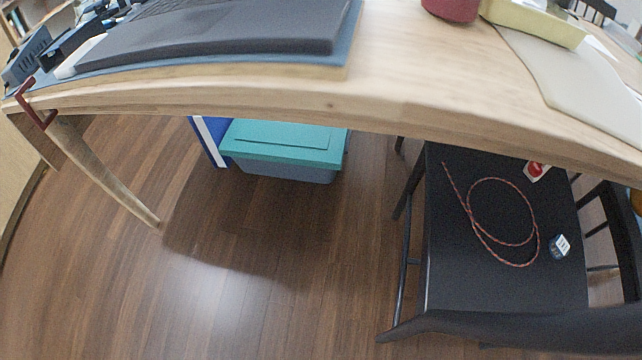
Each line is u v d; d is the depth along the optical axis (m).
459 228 0.433
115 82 0.205
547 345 0.103
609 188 0.492
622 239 0.423
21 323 0.519
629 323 0.051
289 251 0.870
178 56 0.187
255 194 0.993
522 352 0.630
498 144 0.265
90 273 0.755
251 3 0.219
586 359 0.547
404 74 0.191
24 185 0.859
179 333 0.684
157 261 0.822
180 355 0.641
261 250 0.869
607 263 0.766
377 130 0.287
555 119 0.173
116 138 1.186
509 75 0.205
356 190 1.007
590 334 0.072
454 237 0.423
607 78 0.248
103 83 0.206
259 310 0.754
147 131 1.204
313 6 0.205
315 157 0.863
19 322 0.517
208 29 0.185
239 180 1.028
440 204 0.460
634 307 0.054
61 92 0.214
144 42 0.187
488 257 0.400
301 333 0.718
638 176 0.162
